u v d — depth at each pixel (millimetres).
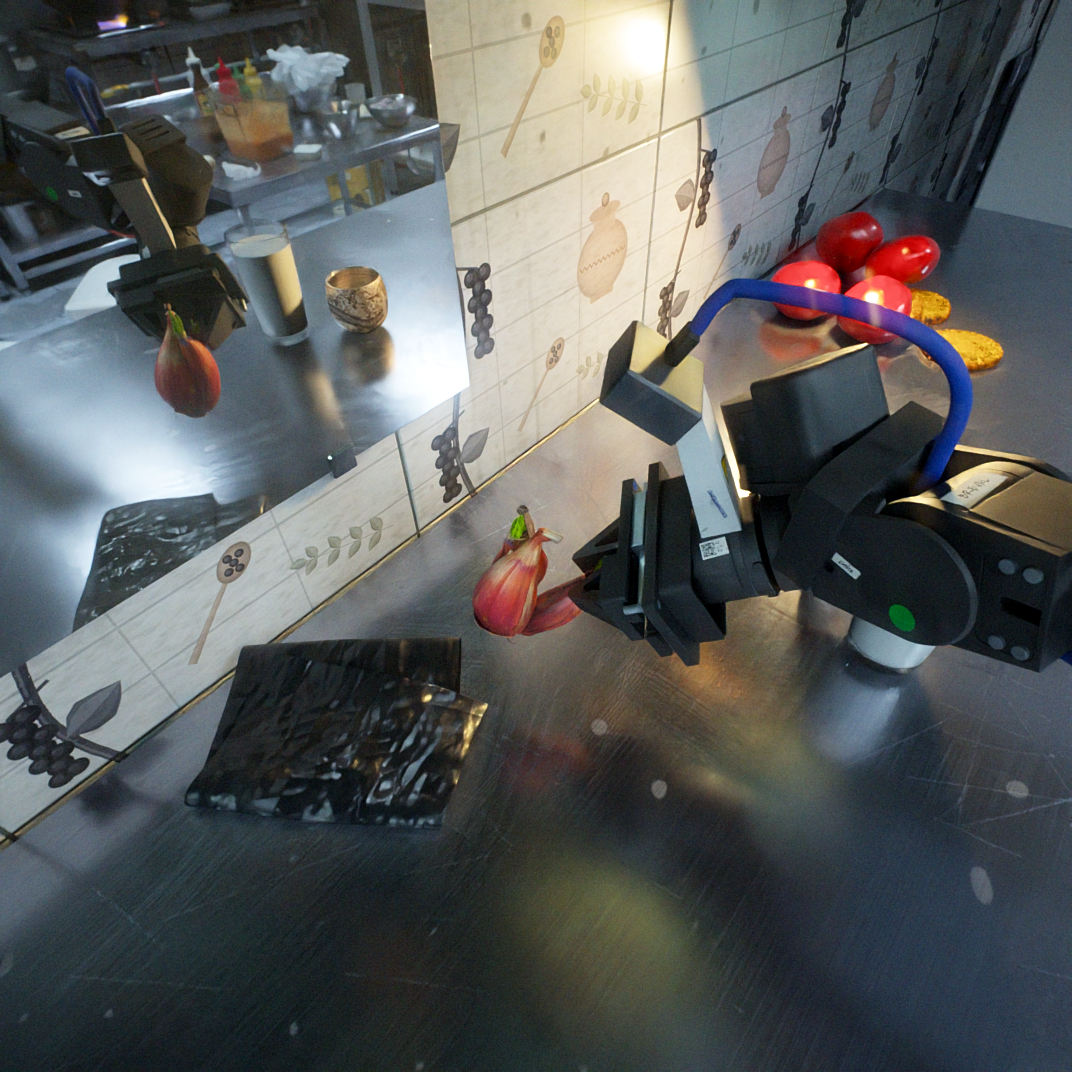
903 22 1033
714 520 357
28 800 469
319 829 452
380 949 402
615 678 530
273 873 433
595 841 444
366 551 626
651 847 440
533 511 664
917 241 901
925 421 314
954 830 445
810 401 304
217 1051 369
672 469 705
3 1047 372
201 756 490
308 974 394
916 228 1128
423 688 509
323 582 600
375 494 600
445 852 440
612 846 441
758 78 782
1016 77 1625
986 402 779
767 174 911
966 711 505
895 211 1180
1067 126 1085
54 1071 364
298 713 501
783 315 929
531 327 665
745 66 749
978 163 1890
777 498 359
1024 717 501
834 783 468
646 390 292
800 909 413
